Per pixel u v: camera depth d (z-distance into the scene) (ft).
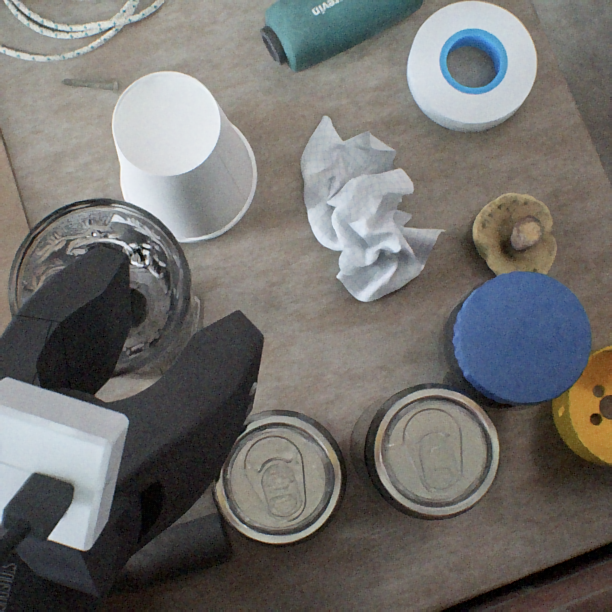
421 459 1.553
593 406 2.100
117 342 1.484
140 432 1.197
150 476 1.214
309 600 2.066
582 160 2.182
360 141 2.178
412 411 1.565
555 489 2.096
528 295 1.643
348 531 2.083
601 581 1.951
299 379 2.120
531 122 2.191
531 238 2.038
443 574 2.074
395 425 1.563
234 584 2.068
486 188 2.173
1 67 2.199
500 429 2.110
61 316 1.277
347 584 2.070
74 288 1.314
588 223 2.165
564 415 2.012
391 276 2.084
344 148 2.119
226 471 1.550
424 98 2.131
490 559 2.078
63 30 2.210
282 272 2.148
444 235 2.160
